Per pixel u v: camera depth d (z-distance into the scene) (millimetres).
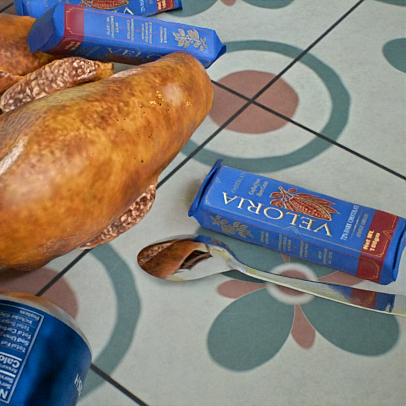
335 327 421
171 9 599
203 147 507
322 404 393
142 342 419
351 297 431
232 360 410
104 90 428
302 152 502
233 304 432
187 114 459
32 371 343
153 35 499
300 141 508
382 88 537
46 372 347
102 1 567
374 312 426
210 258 434
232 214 446
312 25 582
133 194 429
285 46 568
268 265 448
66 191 392
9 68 488
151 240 461
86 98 418
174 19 592
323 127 515
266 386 401
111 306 433
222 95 537
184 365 409
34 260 410
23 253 401
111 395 400
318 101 531
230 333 421
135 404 397
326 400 395
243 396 397
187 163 499
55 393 348
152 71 453
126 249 458
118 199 417
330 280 440
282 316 426
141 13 581
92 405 397
